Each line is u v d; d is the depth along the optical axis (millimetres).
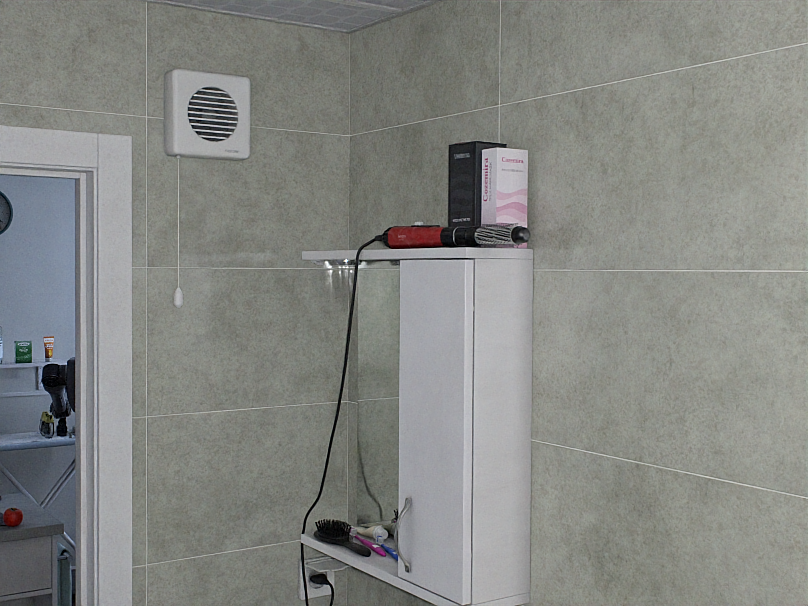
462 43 2003
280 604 2292
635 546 1644
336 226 2345
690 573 1553
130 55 2066
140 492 2103
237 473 2224
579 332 1744
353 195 2345
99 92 2033
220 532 2205
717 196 1504
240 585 2235
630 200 1645
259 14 2191
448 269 1793
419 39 2123
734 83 1477
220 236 2186
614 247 1675
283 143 2264
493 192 1800
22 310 5884
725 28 1489
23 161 1941
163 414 2126
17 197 5851
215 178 2176
